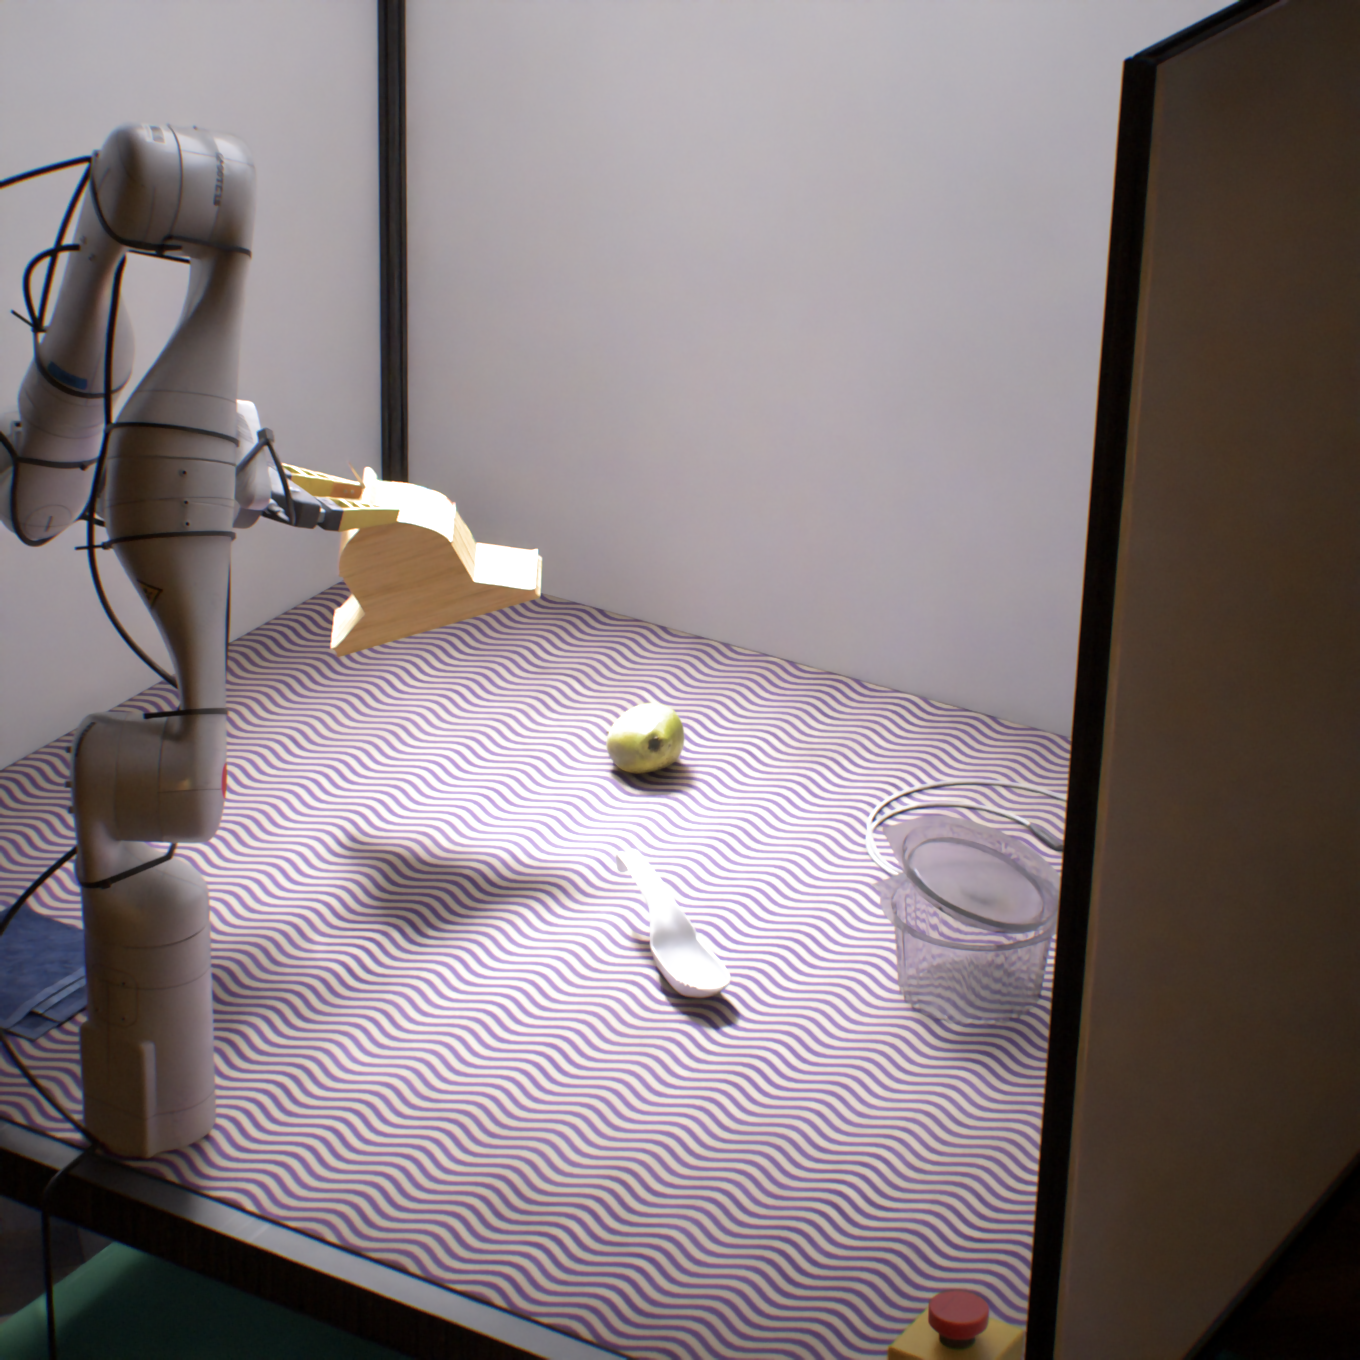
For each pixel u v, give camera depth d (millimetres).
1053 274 3278
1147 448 2108
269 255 3486
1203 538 2218
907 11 3263
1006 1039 2942
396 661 3555
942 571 3448
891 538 3465
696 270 3475
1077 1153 2287
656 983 3009
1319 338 2307
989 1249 2674
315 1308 2657
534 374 3618
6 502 2864
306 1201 2709
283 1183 2730
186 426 2652
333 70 3503
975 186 3288
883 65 3294
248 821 3249
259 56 3400
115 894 2677
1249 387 2223
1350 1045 2723
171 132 2667
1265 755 2408
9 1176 2779
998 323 3324
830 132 3347
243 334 3481
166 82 3292
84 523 3343
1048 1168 2303
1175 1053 2397
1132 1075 2337
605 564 3653
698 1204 2718
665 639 3615
